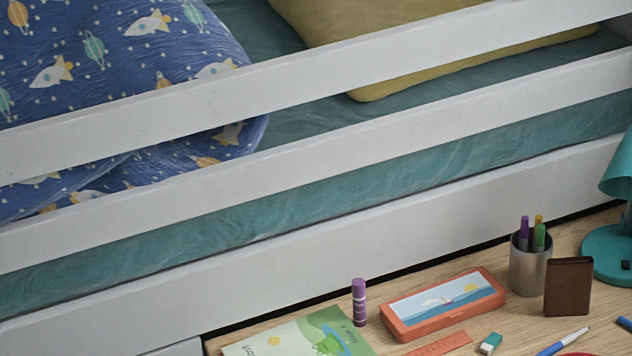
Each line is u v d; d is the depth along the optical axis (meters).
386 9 2.104
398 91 2.015
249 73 1.729
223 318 1.960
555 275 1.953
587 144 2.094
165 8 1.792
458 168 2.019
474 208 2.050
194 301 1.916
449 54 1.852
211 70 1.764
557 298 1.982
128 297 1.860
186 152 1.832
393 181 1.972
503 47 1.887
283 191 1.889
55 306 1.838
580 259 1.956
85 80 1.751
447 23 1.819
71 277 1.822
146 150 1.810
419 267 3.129
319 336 1.974
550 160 2.064
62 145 1.671
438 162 1.992
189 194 1.801
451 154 1.997
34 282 1.805
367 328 2.009
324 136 1.856
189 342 1.959
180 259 1.893
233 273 1.917
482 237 2.095
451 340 1.972
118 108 1.675
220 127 1.835
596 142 2.097
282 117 1.994
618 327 1.979
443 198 2.009
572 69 1.970
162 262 1.879
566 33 2.100
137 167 1.783
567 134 2.082
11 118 1.729
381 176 1.960
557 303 1.988
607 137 2.107
